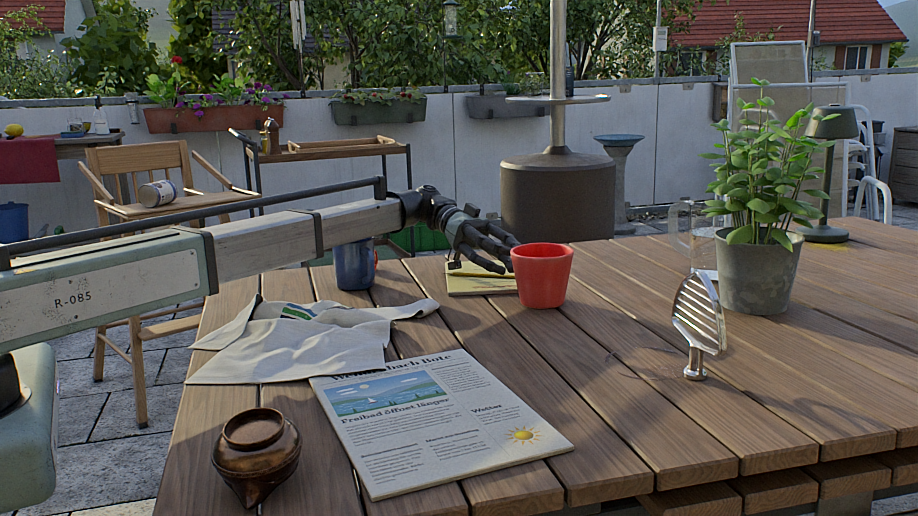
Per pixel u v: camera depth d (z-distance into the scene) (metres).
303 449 0.824
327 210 1.307
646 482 0.759
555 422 0.869
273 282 1.472
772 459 0.795
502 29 13.457
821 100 3.252
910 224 5.023
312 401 0.942
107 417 2.552
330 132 4.784
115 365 3.004
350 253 1.377
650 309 1.250
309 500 0.727
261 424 0.750
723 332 0.902
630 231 4.981
